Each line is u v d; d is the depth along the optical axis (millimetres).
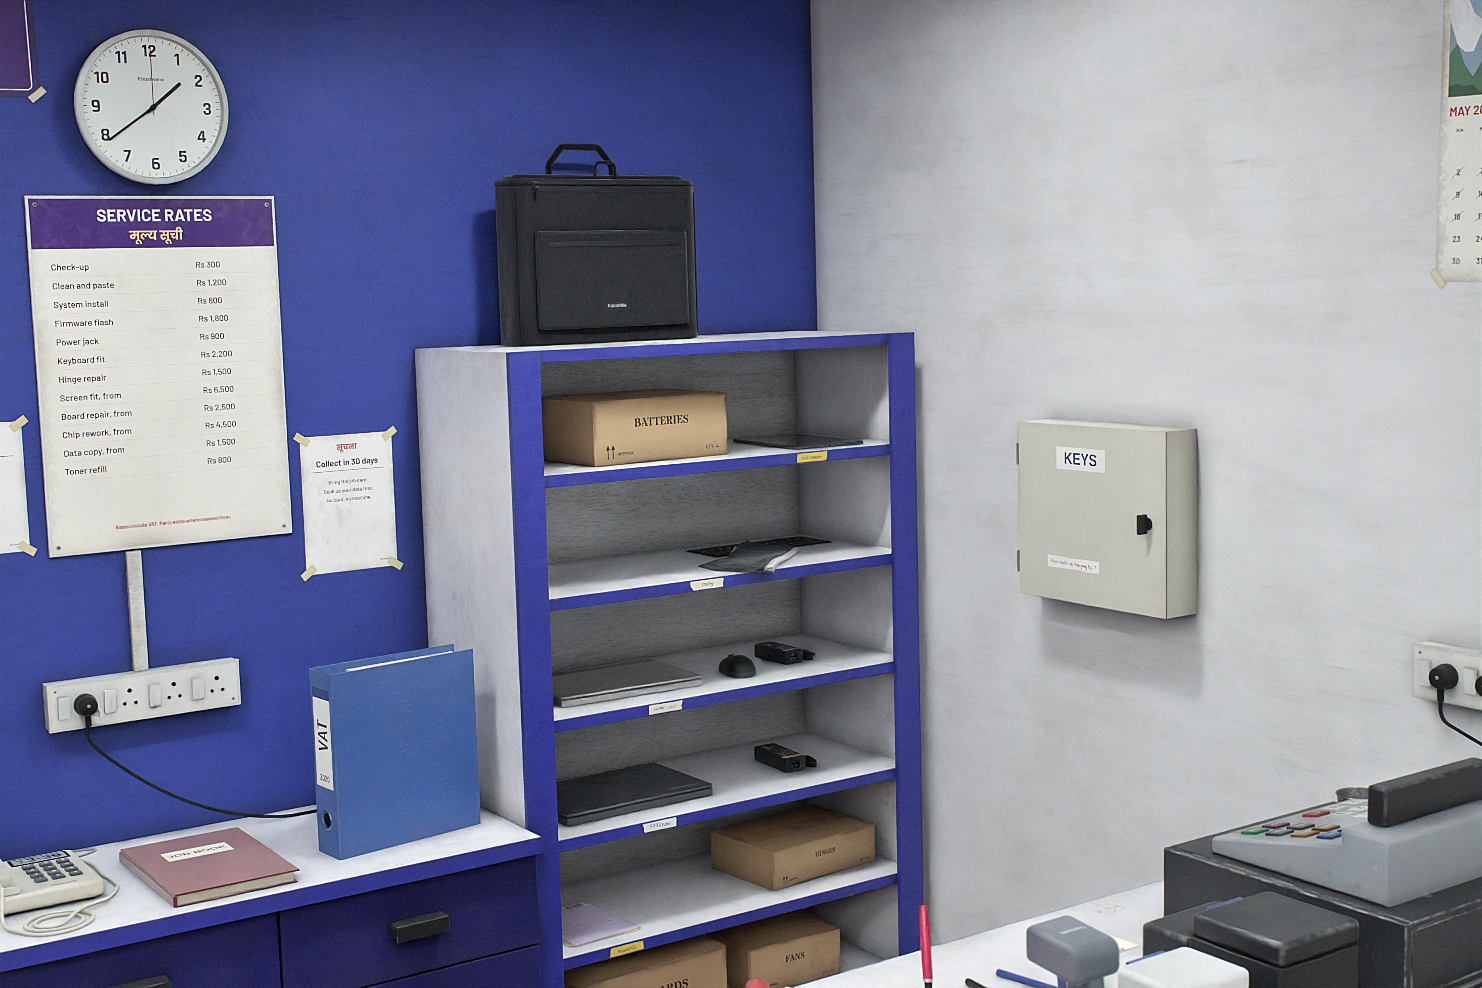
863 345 3617
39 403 3115
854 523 3857
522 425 3197
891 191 3771
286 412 3364
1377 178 2808
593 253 3486
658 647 3842
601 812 3438
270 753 3398
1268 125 2969
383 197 3437
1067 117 3339
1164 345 3193
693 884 3737
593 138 3675
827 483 3923
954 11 3566
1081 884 3480
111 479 3191
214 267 3263
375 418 3462
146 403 3215
